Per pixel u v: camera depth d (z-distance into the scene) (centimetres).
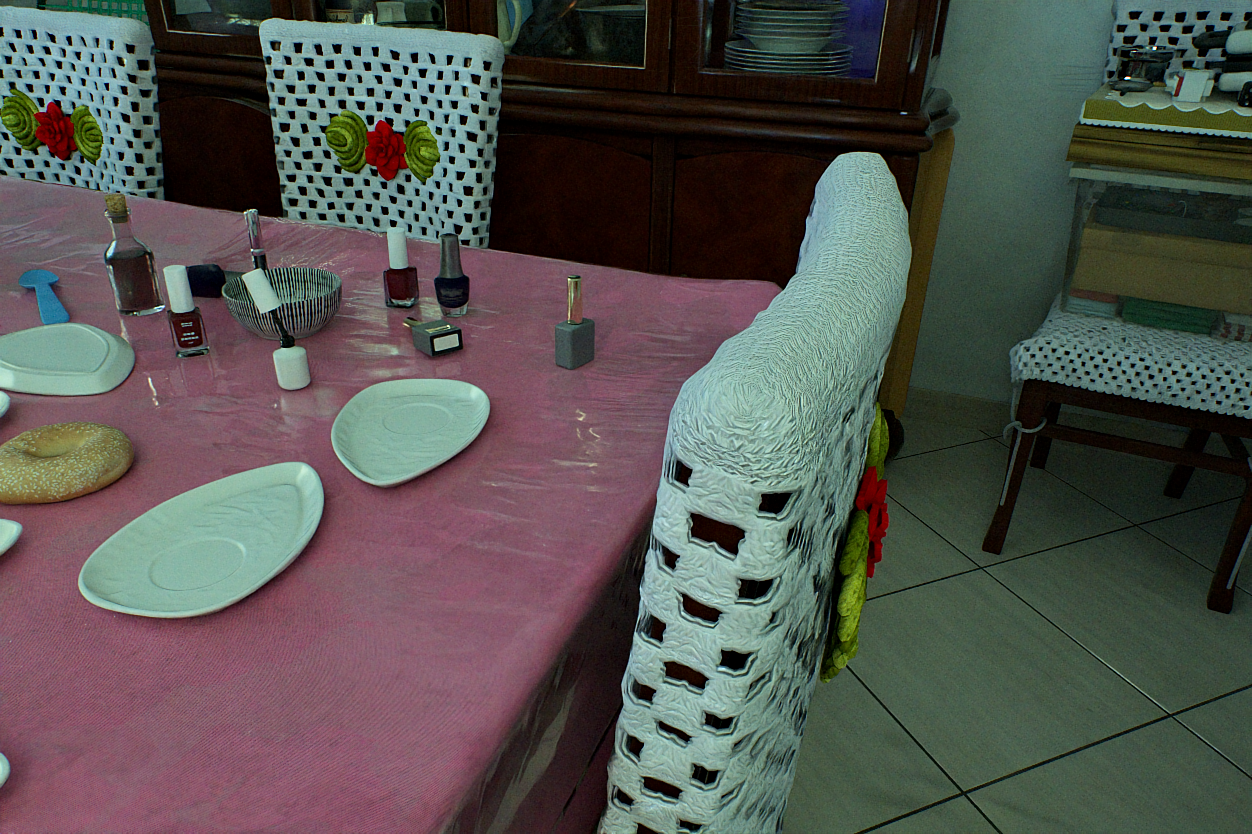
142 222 116.5
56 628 50.4
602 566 53.3
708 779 60.2
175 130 231.7
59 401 74.2
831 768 140.3
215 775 41.6
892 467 220.8
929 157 200.0
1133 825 133.1
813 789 136.8
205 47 224.4
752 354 34.0
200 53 226.1
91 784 41.4
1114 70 181.4
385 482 61.5
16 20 152.9
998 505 186.8
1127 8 177.8
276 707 45.3
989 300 224.9
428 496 62.6
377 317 91.6
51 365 77.1
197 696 46.1
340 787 40.1
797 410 32.5
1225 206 172.7
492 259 104.4
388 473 64.2
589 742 63.0
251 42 219.0
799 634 44.5
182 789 41.0
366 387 77.5
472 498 62.3
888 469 219.9
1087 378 166.8
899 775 139.5
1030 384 173.1
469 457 67.4
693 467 33.8
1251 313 163.2
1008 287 222.0
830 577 48.3
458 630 49.3
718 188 186.1
